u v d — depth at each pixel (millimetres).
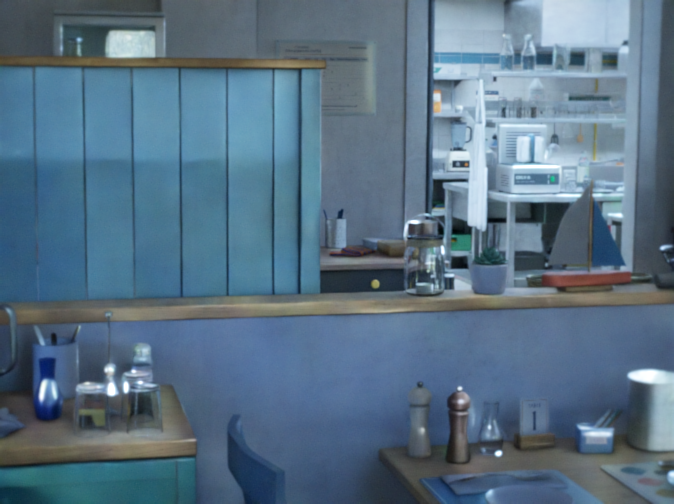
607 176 8650
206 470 2638
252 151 2719
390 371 2704
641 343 2830
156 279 2705
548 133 11297
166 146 2677
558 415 2805
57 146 2626
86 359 2555
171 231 2700
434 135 11061
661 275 2849
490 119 8182
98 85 2630
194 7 5184
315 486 2696
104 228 2668
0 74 2584
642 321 2824
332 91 5516
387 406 2712
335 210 5588
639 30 5818
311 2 5456
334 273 4825
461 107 10843
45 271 2651
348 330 2672
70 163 2636
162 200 2688
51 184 2632
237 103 2700
